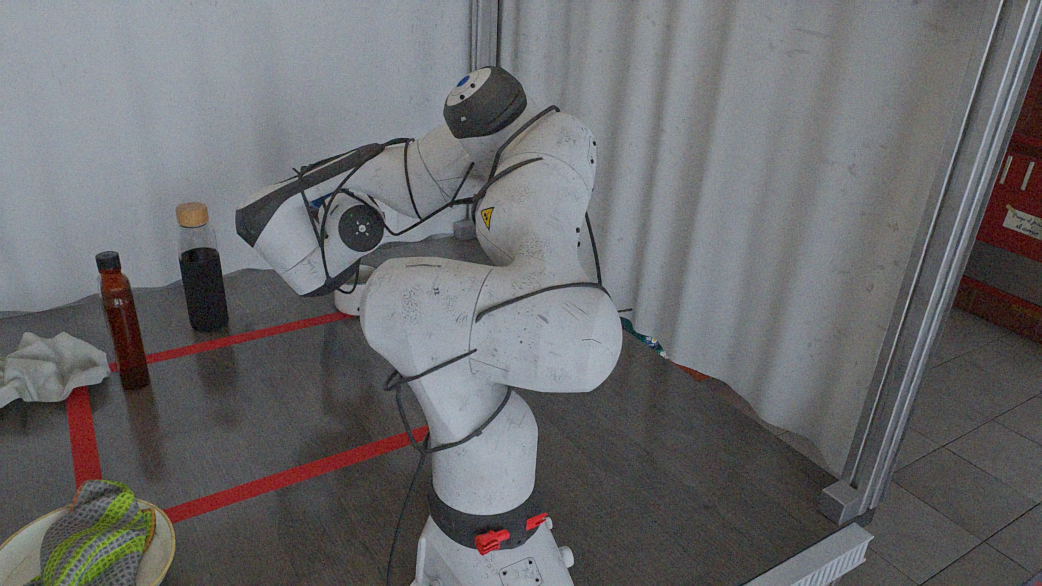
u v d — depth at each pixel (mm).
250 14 1353
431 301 674
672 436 1118
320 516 934
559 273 684
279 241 1077
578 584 859
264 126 1446
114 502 841
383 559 877
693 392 1228
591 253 1498
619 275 1416
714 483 1028
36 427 1059
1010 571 2074
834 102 947
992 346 3244
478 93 875
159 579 767
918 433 2640
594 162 846
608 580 866
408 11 1505
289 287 1491
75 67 1257
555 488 1003
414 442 737
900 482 2395
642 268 1349
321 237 1034
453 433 716
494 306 659
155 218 1414
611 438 1106
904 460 2498
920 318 852
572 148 812
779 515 977
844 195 970
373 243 1097
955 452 2552
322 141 1529
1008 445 2602
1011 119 779
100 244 1396
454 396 709
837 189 973
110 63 1270
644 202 1324
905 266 914
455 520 759
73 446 1027
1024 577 2056
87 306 1380
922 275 849
